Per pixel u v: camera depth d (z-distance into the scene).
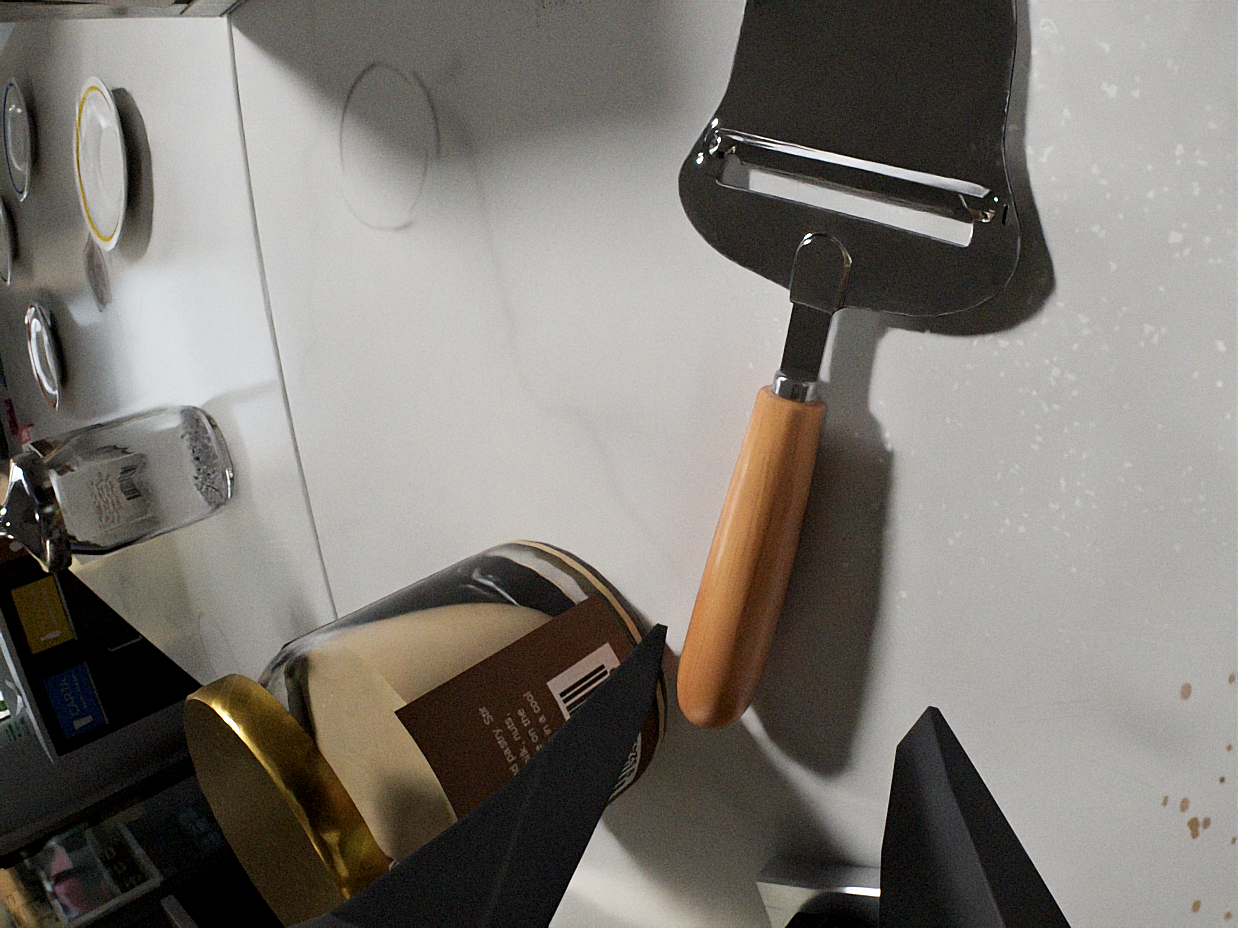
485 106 0.254
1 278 0.795
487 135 0.257
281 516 0.437
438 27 0.258
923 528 0.196
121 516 0.588
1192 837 0.162
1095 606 0.170
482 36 0.247
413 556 0.354
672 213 0.220
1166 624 0.160
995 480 0.180
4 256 0.791
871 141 0.175
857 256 0.183
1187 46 0.128
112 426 0.635
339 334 0.346
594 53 0.221
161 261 0.469
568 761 0.082
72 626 2.747
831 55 0.175
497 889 0.065
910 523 0.198
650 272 0.230
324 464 0.386
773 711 0.243
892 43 0.165
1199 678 0.156
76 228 0.586
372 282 0.320
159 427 0.545
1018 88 0.153
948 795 0.091
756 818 0.260
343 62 0.297
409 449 0.333
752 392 0.219
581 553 0.281
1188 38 0.127
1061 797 0.186
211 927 1.867
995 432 0.178
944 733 0.101
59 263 0.646
